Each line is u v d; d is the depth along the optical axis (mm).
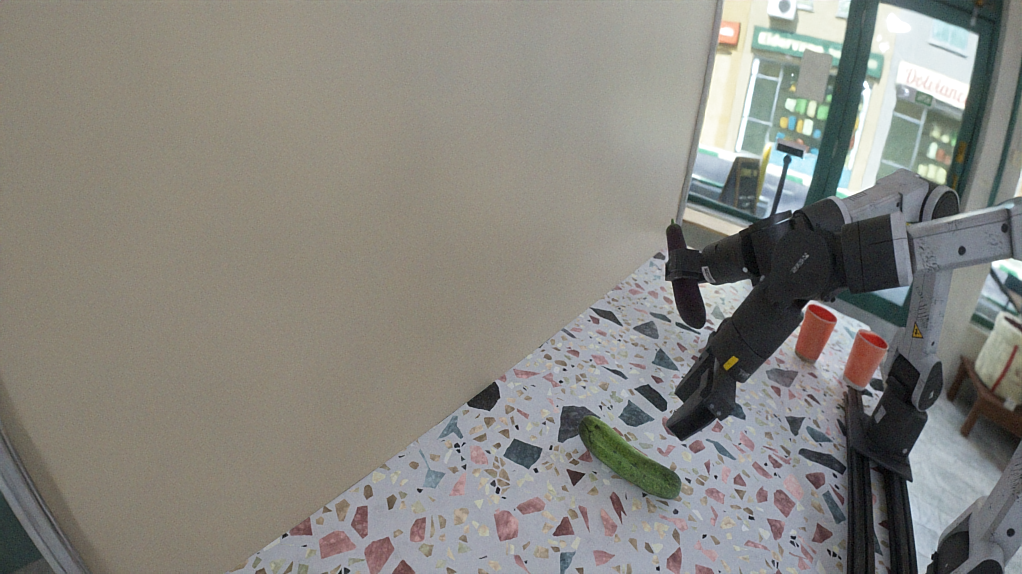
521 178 564
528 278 665
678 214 1346
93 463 231
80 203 193
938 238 225
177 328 269
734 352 384
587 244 812
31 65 146
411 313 473
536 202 614
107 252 215
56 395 201
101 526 241
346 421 441
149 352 254
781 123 10719
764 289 353
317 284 362
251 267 306
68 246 192
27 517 177
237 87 256
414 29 357
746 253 471
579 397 666
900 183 383
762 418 646
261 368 338
